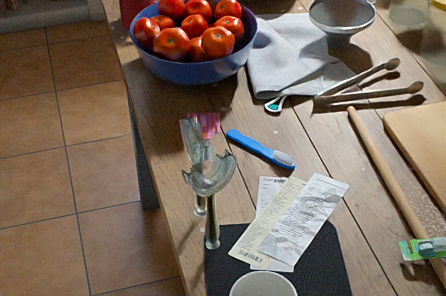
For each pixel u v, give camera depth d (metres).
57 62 2.992
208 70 1.465
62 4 3.192
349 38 1.634
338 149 1.399
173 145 1.419
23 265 2.208
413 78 1.561
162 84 1.566
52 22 3.182
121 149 2.586
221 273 1.180
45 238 2.285
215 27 1.464
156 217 2.340
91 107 2.768
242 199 1.306
